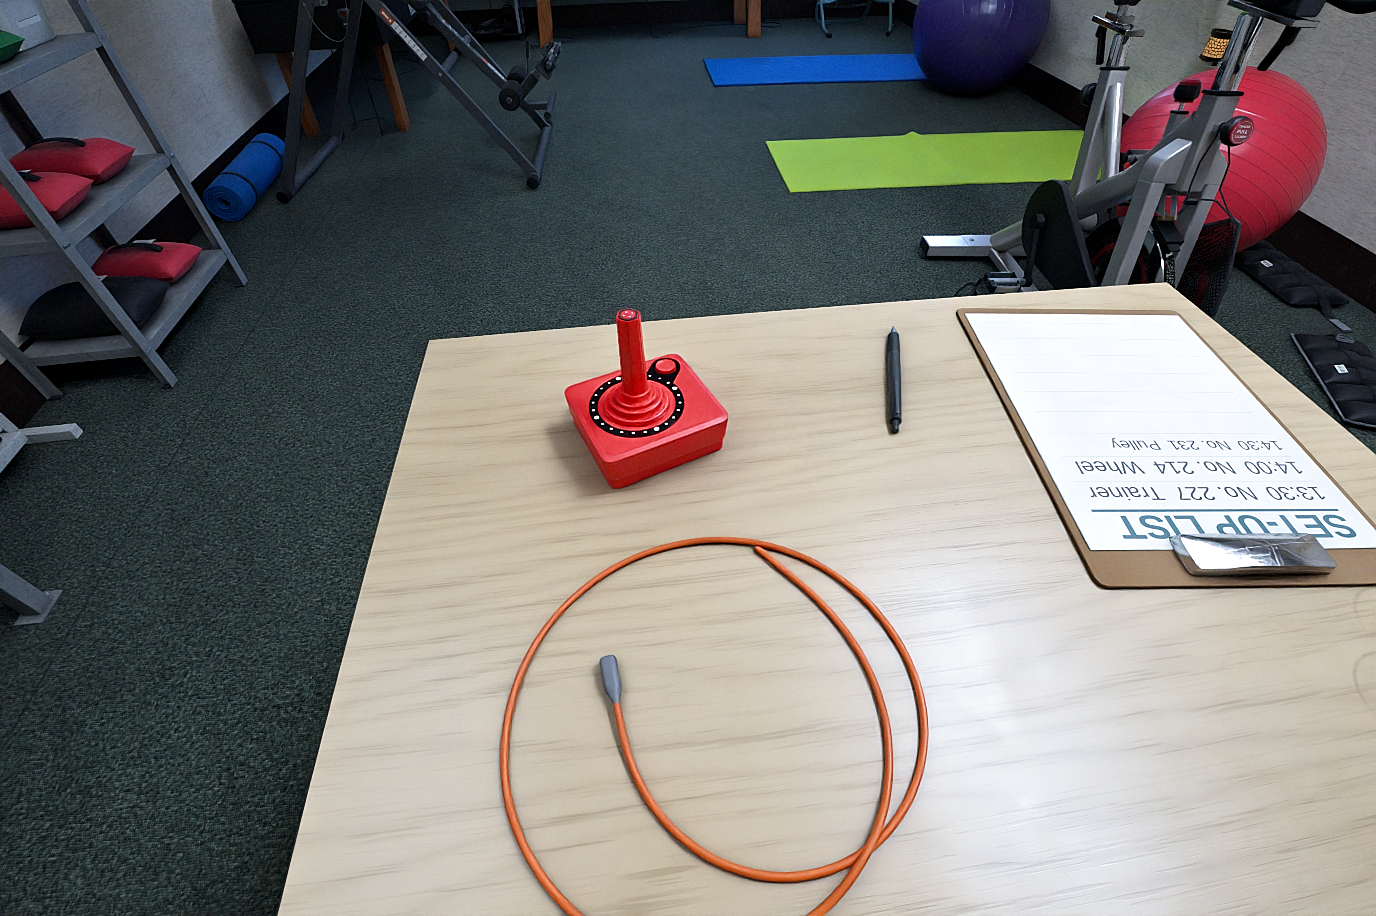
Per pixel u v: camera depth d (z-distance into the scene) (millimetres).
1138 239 1357
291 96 2301
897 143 2934
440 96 3554
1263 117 1678
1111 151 1505
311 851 283
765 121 3172
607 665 338
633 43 4368
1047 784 301
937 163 2756
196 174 2410
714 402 450
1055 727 320
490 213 2449
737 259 2168
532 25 4725
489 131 2485
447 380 526
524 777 307
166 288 1743
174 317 1737
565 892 273
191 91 2412
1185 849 279
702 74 3790
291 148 2439
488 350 555
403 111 3110
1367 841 278
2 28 1344
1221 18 2312
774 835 288
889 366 522
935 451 462
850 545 403
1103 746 313
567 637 360
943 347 552
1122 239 1387
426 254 2222
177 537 1344
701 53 4150
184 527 1363
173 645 1163
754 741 318
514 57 4145
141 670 1127
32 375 1629
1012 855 280
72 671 1124
